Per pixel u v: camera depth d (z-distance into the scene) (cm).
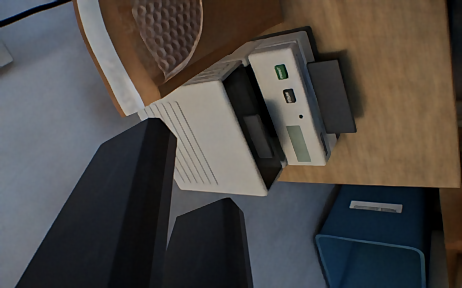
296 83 46.0
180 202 73.6
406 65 46.4
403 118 51.1
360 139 56.9
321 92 48.8
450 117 47.6
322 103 49.7
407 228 111.2
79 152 55.4
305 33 47.6
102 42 28.0
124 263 5.1
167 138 8.5
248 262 9.0
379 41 46.3
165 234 6.3
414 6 41.7
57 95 52.6
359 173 61.1
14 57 47.5
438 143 50.7
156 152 7.6
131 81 30.5
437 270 140.4
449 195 103.0
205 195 80.1
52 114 51.9
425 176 55.0
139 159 7.2
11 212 46.6
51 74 51.9
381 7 43.7
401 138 53.2
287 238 111.8
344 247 146.7
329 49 50.4
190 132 50.3
